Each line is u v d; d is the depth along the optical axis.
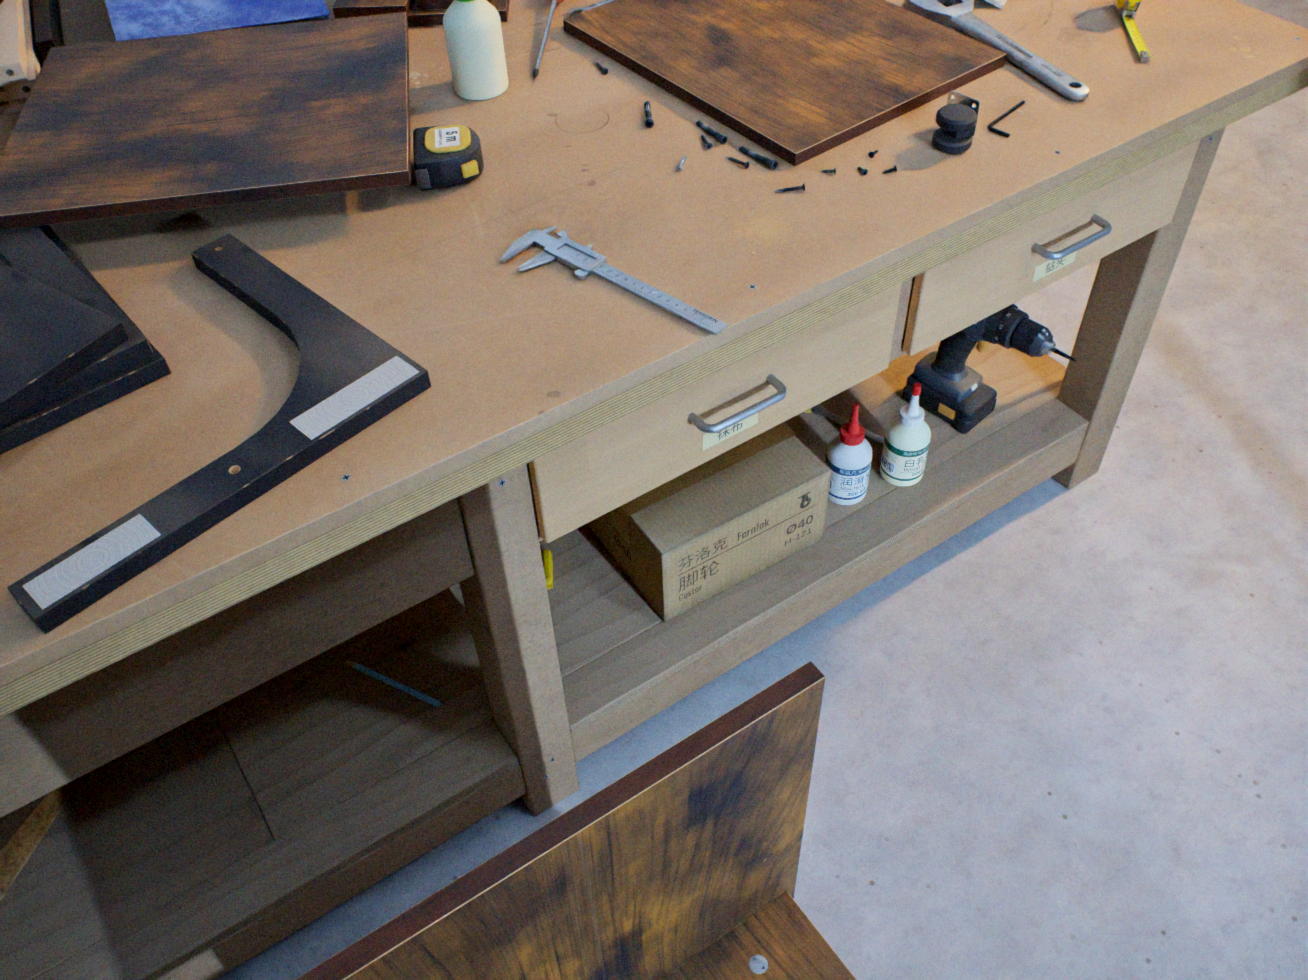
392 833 1.282
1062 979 1.287
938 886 1.366
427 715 1.381
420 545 1.014
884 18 1.327
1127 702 1.530
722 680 1.578
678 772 0.660
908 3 1.358
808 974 0.868
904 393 1.723
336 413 0.888
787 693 0.690
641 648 1.438
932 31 1.301
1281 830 1.399
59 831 1.294
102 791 1.327
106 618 0.781
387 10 1.369
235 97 1.178
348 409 0.890
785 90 1.219
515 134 1.206
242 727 1.379
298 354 0.968
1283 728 1.495
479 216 1.102
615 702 1.390
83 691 0.894
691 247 1.054
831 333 1.146
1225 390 1.942
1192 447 1.852
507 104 1.251
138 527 0.812
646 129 1.203
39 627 0.767
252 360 0.964
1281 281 2.141
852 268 1.023
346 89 1.181
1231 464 1.823
